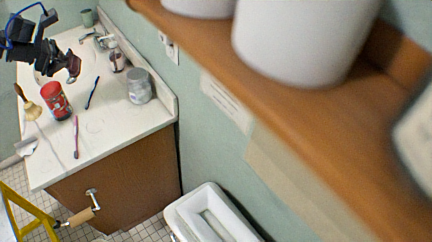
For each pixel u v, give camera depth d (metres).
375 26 0.187
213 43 0.196
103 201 0.890
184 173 1.129
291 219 0.495
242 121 0.491
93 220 0.939
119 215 1.066
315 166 0.132
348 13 0.119
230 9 0.225
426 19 0.149
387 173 0.123
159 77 0.794
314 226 0.301
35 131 0.701
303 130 0.141
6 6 0.831
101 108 0.798
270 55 0.159
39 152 0.650
